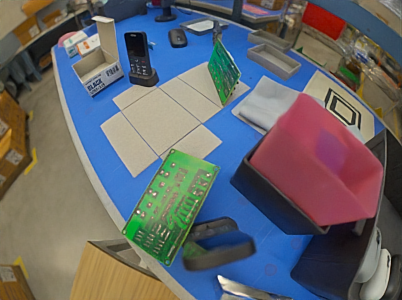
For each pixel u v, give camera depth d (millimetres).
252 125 301
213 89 345
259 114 282
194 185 212
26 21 924
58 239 842
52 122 1386
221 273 183
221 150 275
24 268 598
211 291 170
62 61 447
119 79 360
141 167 252
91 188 1083
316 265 140
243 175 190
